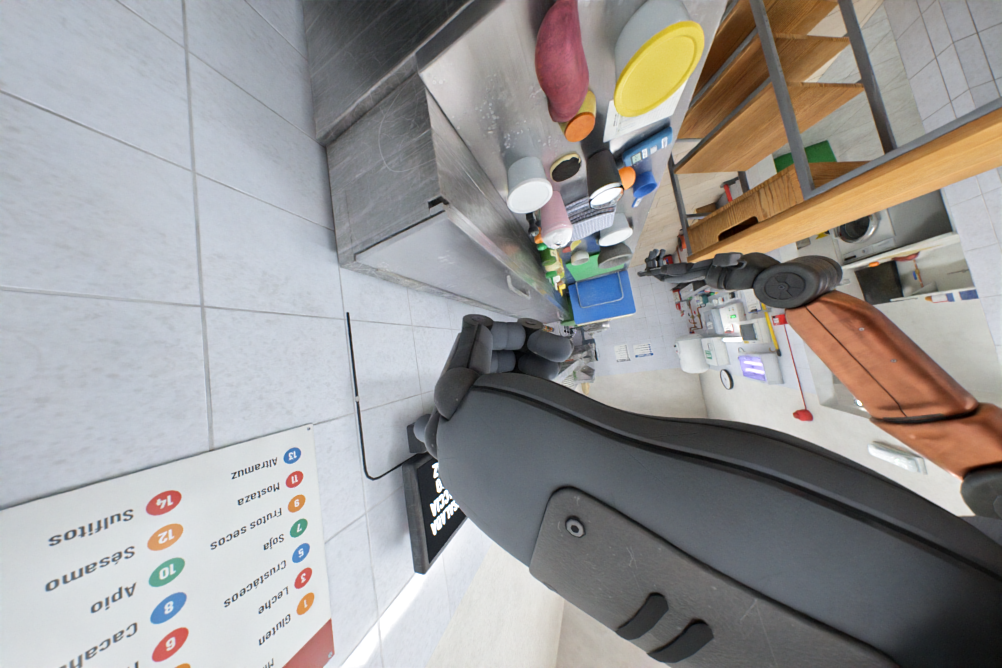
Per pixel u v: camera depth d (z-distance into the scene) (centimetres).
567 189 71.1
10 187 23.0
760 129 111.7
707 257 128.6
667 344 435.0
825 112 107.9
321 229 50.2
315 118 49.2
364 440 50.5
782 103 89.7
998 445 24.2
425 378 70.9
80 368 24.5
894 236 252.0
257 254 39.6
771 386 235.2
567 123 46.4
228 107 39.5
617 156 61.4
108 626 23.3
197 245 33.6
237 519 32.1
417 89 40.4
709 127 132.6
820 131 183.9
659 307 440.5
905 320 301.6
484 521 5.5
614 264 118.5
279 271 42.0
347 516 44.9
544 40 32.3
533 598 110.5
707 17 36.6
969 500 25.7
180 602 27.1
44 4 26.3
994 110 56.8
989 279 95.3
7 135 23.3
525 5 32.3
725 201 250.6
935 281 268.9
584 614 140.3
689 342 357.9
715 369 347.9
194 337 31.8
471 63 37.6
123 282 27.7
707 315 322.4
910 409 27.9
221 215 36.4
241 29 43.3
